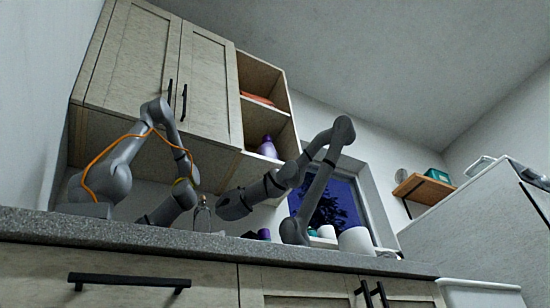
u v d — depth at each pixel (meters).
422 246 1.739
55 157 0.936
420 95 2.681
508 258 1.363
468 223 1.540
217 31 1.978
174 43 1.392
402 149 2.891
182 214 1.314
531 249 1.296
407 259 1.811
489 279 1.414
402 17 2.115
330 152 0.972
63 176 1.139
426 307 0.906
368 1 1.994
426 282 0.959
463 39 2.327
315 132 2.236
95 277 0.458
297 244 0.876
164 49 1.345
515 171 1.400
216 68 1.474
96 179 0.591
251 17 1.947
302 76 2.337
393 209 2.236
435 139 3.171
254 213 1.527
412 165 2.817
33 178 0.735
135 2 1.402
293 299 0.679
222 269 0.619
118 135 1.099
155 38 1.353
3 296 0.425
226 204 1.107
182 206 0.971
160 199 1.297
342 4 1.981
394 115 2.812
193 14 1.877
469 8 2.147
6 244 0.458
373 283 0.830
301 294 0.688
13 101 0.517
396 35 2.210
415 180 2.229
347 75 2.398
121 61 1.173
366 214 2.263
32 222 0.471
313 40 2.133
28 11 0.505
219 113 1.311
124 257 0.534
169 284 0.509
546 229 1.263
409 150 2.965
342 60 2.290
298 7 1.949
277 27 2.023
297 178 1.007
